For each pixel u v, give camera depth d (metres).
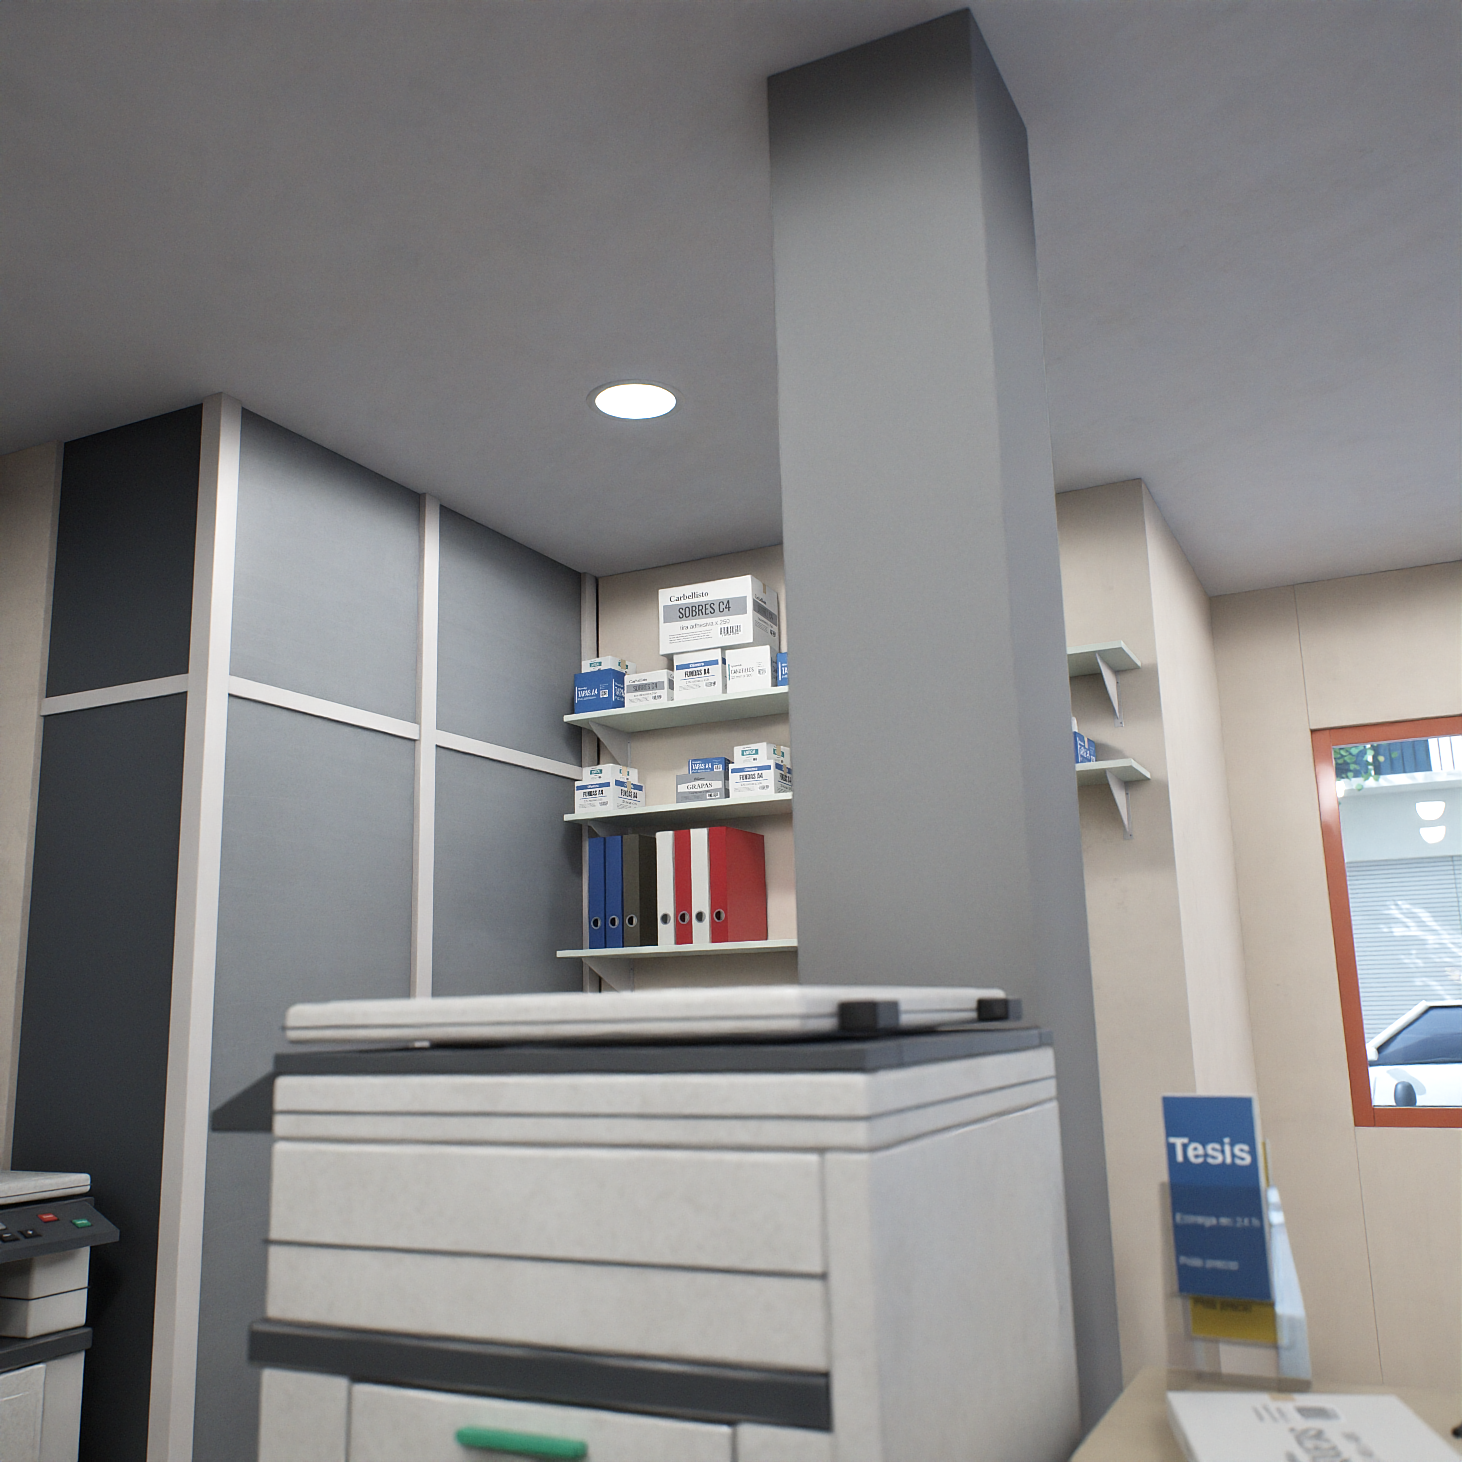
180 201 2.407
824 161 2.050
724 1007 1.125
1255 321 2.937
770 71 2.113
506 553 4.116
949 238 1.938
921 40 2.012
